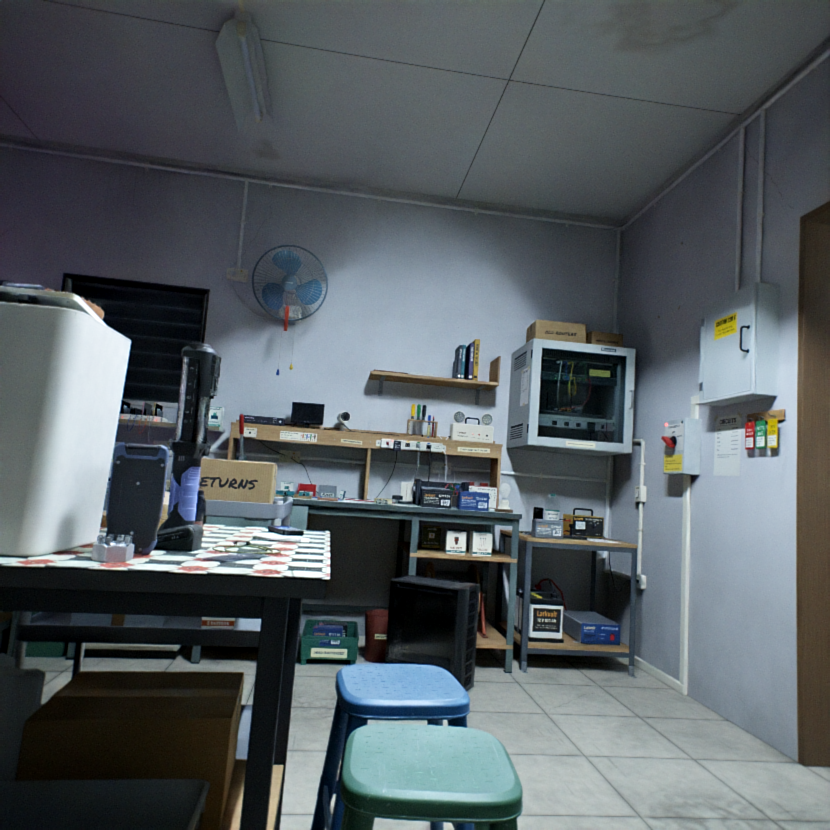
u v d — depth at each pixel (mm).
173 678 1464
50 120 3519
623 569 3802
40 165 3738
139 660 2987
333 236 3940
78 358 940
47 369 912
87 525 1041
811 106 2584
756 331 2630
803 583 2395
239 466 1804
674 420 3212
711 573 2950
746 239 2910
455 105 3087
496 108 3088
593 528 3630
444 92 2993
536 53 2692
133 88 3158
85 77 3104
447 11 2495
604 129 3202
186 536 1054
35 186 3723
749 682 2644
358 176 3865
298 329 3855
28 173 3725
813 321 2507
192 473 1077
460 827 1310
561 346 3603
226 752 1245
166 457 1003
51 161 3749
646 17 2461
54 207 3726
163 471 1001
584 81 2849
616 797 1962
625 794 1987
